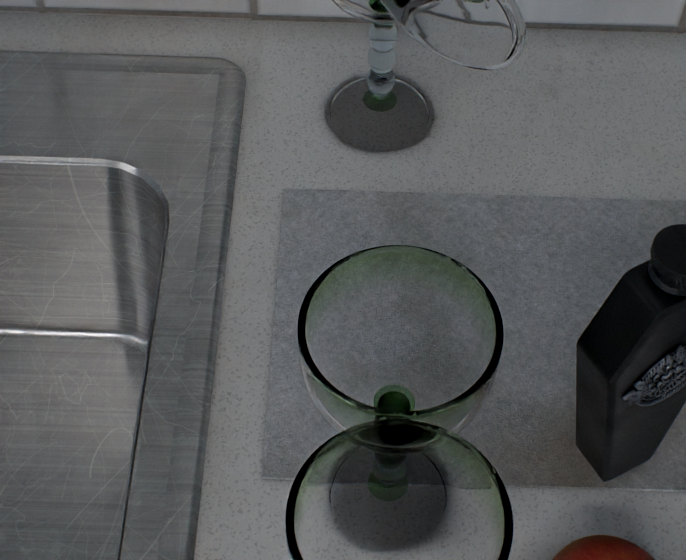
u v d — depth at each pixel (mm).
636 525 659
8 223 846
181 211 779
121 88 842
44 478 858
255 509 660
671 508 666
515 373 712
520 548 650
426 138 823
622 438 631
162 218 799
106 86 843
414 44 877
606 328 570
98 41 872
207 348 716
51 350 921
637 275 557
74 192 823
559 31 888
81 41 872
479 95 848
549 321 734
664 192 799
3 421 885
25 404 893
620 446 638
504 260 761
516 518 660
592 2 873
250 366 714
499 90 852
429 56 870
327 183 798
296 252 761
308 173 803
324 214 780
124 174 806
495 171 807
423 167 808
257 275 753
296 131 825
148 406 694
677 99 850
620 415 606
